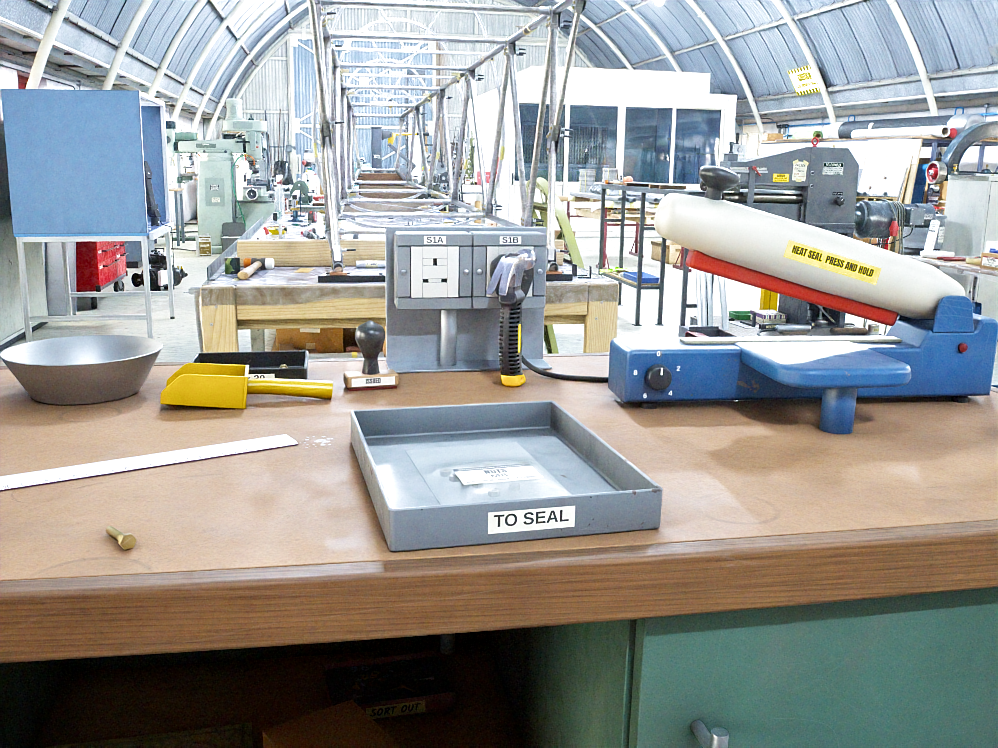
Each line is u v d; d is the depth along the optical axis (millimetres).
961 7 10115
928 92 11239
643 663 642
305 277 2815
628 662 660
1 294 5830
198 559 580
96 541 603
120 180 5722
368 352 1013
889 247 9969
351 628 569
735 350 954
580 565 588
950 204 6810
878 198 8626
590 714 756
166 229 6493
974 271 4012
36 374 906
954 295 975
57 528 622
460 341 1162
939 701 700
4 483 699
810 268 950
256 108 21255
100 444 809
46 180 5630
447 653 1225
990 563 649
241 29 16415
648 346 958
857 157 10852
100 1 8461
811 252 944
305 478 733
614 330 2825
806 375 848
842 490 725
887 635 676
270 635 560
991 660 700
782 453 818
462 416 848
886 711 692
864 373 853
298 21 20985
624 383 949
